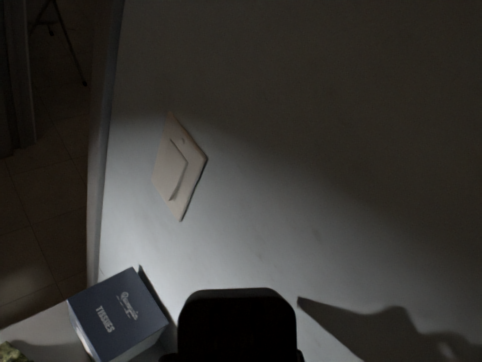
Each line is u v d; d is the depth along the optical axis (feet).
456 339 0.614
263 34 0.755
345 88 0.646
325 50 0.652
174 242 1.447
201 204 1.181
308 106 0.724
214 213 1.135
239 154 0.946
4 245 4.459
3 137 4.951
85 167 5.738
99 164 1.789
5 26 3.870
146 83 1.223
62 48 7.458
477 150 0.503
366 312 0.769
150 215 1.557
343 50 0.624
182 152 1.137
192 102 1.040
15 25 3.978
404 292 0.677
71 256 4.729
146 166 1.431
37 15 5.289
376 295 0.734
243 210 1.009
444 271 0.600
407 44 0.535
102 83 1.418
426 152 0.566
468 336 0.594
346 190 0.715
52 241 4.757
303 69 0.704
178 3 0.948
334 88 0.664
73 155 5.799
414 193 0.604
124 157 1.589
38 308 4.148
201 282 1.369
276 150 0.835
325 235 0.797
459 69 0.488
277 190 0.874
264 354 0.442
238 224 1.050
